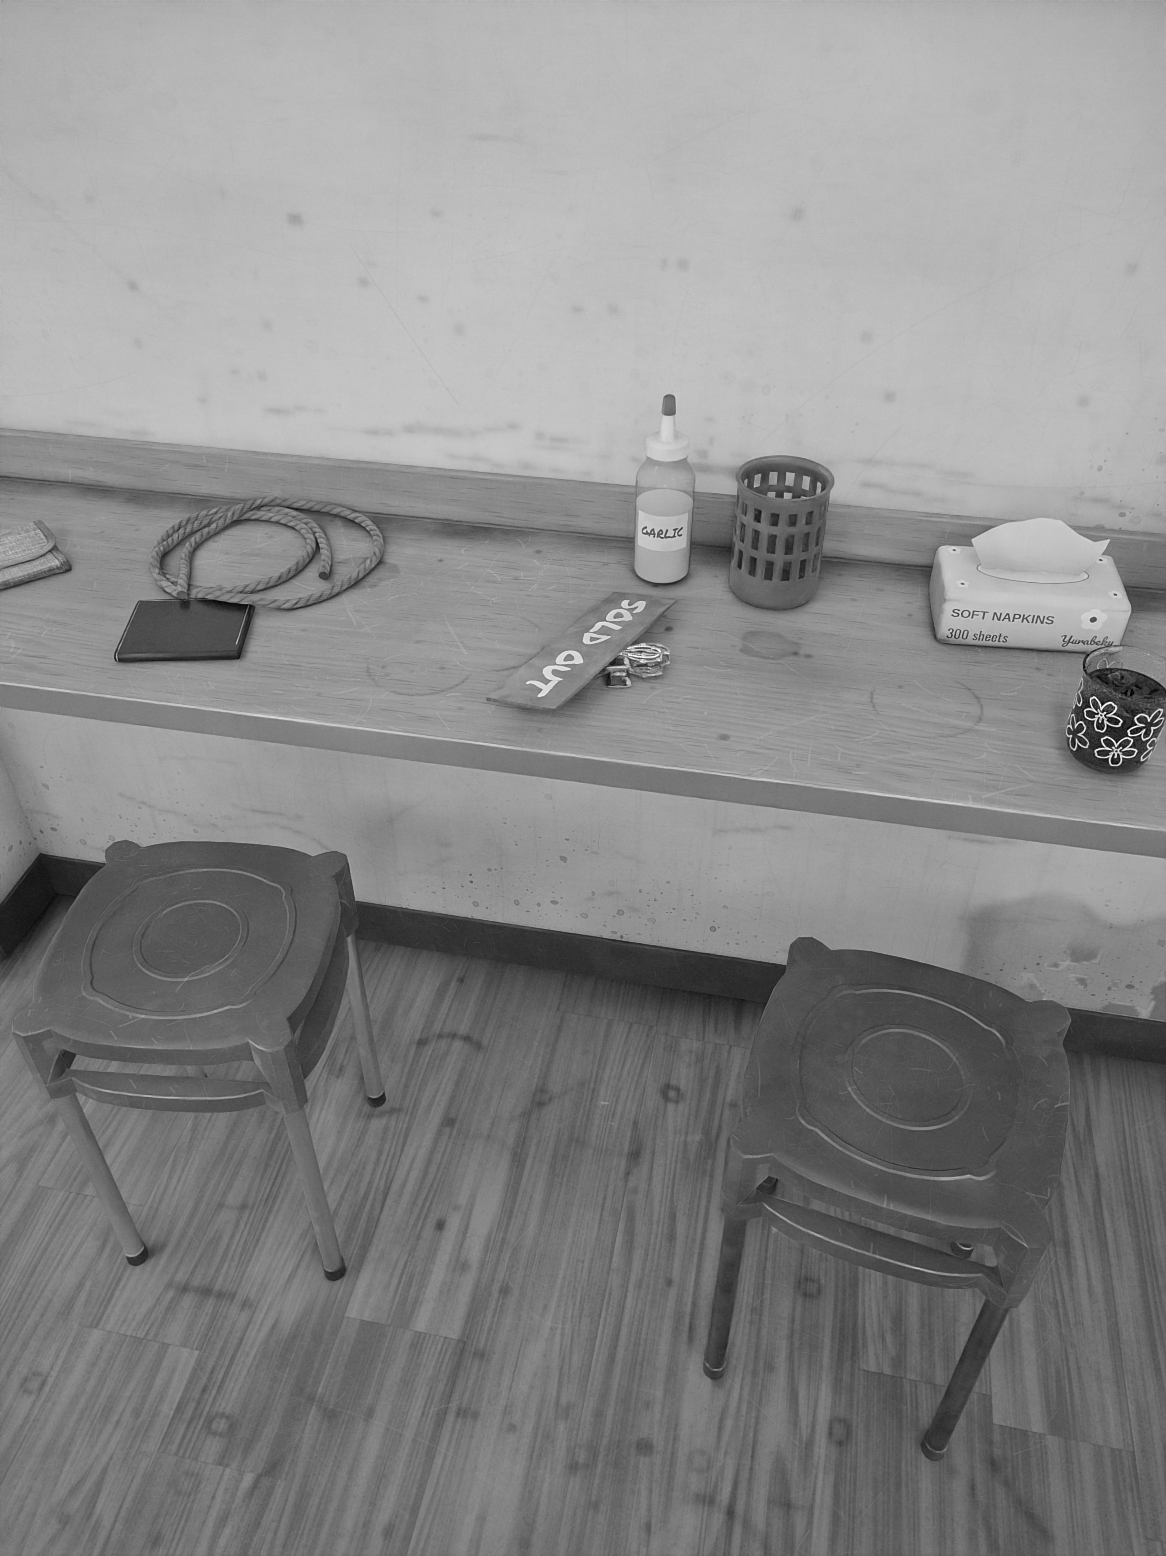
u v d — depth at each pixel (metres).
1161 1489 1.338
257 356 1.350
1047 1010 1.249
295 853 1.428
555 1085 1.741
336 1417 1.399
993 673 1.182
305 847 1.849
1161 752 1.089
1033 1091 1.176
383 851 1.820
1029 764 1.077
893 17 1.034
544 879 1.788
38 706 1.188
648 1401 1.411
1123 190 1.081
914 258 1.151
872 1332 1.471
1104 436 1.220
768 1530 1.309
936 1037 1.223
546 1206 1.598
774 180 1.133
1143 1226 1.573
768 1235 1.566
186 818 1.861
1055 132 1.063
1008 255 1.133
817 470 1.238
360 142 1.185
